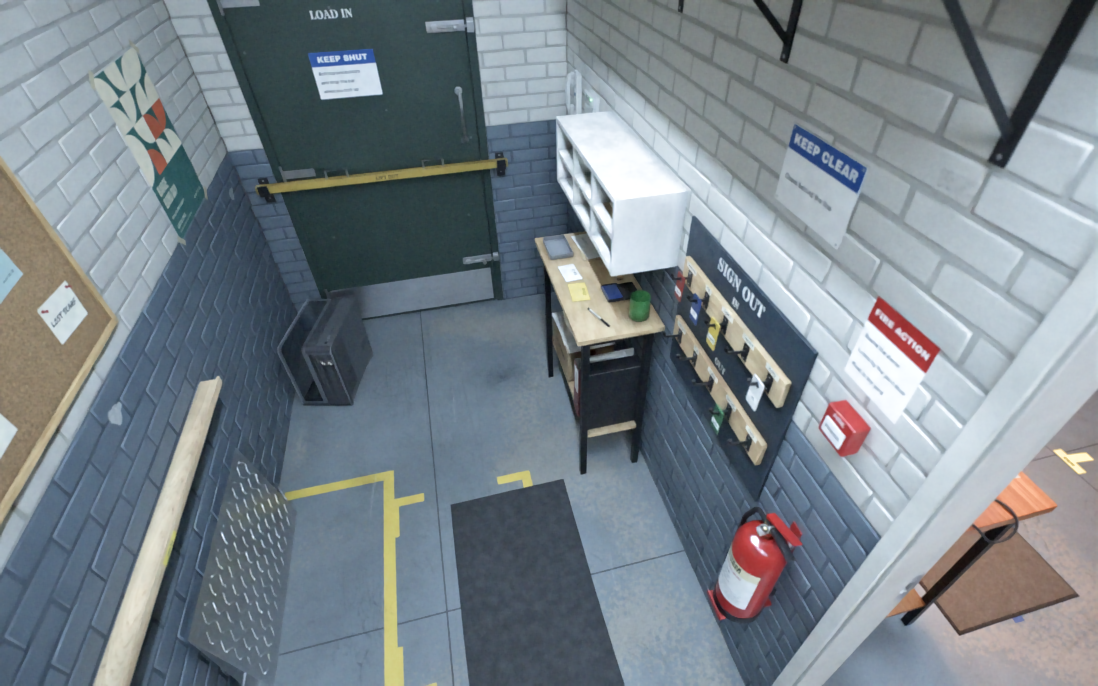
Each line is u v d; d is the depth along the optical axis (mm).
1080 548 2396
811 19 1092
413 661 2081
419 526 2507
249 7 2423
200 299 2205
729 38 1391
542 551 2404
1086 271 684
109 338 1591
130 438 1606
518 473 2719
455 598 2259
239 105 2659
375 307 3590
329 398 3024
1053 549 2394
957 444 913
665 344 2206
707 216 1667
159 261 1940
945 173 866
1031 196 745
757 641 1847
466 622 2182
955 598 2234
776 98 1248
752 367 1497
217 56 2508
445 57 2745
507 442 2867
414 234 3325
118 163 1796
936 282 915
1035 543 2416
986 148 793
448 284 3616
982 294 840
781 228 1310
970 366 880
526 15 2717
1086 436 2860
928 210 908
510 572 2334
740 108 1393
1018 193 761
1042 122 718
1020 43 728
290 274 3292
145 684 1485
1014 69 739
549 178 3312
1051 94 701
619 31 2111
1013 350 808
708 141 1583
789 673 1629
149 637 1536
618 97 2241
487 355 3378
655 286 2197
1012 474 983
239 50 2515
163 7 2330
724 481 1884
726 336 1613
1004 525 1661
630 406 2506
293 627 2179
